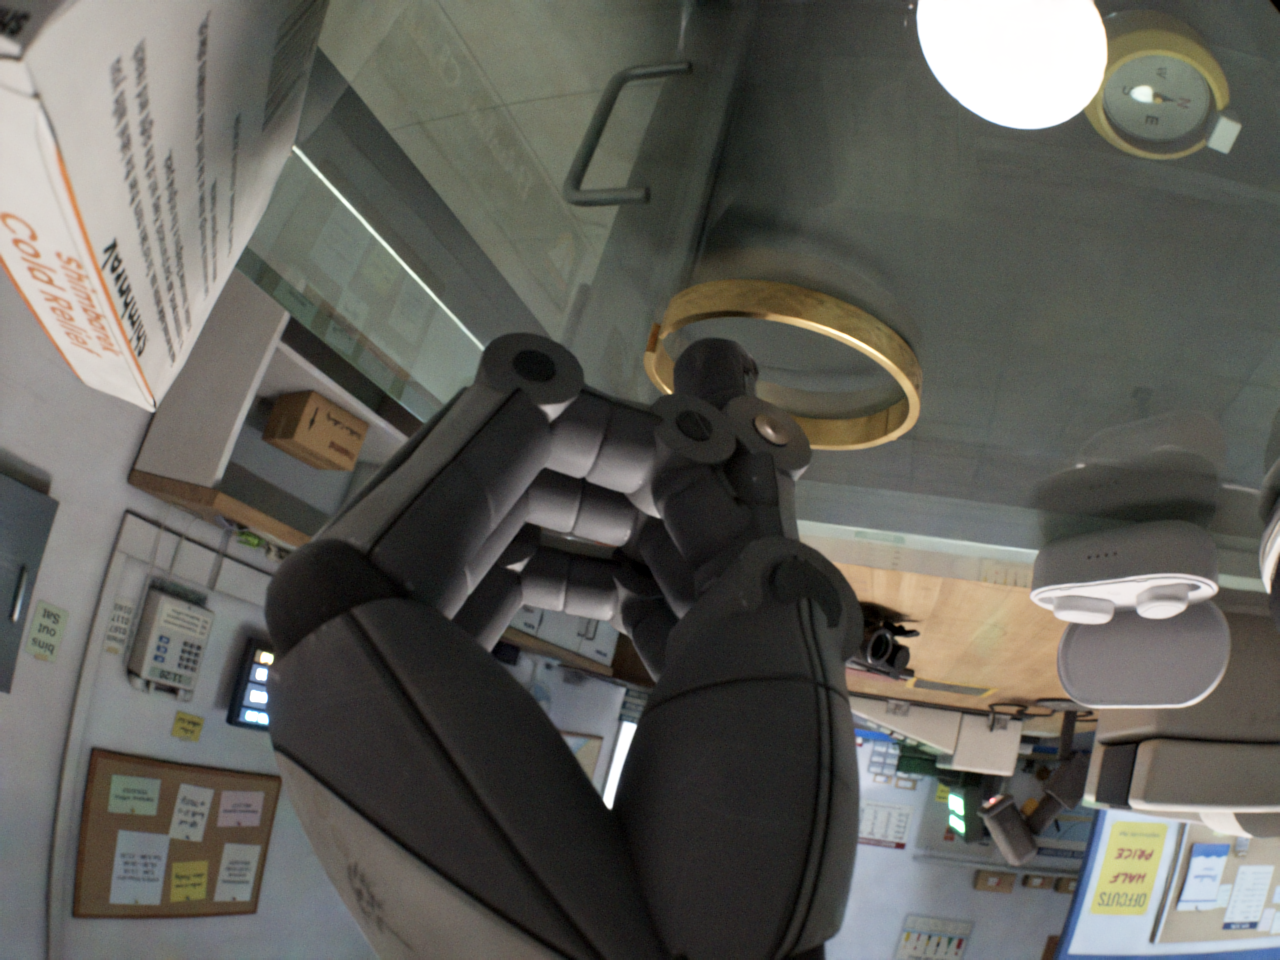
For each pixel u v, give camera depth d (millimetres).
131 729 1529
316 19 84
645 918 61
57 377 1274
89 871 1314
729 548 106
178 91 53
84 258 54
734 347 141
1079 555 198
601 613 140
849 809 70
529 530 141
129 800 1483
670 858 64
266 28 67
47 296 66
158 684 1625
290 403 1746
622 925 59
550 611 2800
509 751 67
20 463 1202
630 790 74
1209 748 263
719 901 60
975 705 1039
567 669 4020
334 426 1763
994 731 1076
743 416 124
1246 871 2359
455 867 59
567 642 2968
